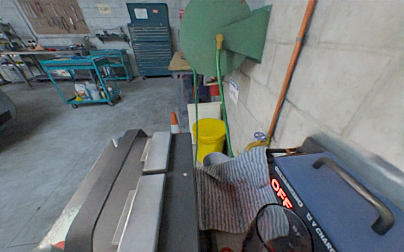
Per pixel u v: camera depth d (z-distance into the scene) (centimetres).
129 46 424.1
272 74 63.9
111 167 18.4
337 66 36.0
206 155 130.1
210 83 132.2
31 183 138.0
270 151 37.5
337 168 25.3
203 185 39.4
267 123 71.5
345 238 19.9
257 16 61.6
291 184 27.6
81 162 159.9
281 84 58.3
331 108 38.4
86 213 13.7
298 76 49.0
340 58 35.1
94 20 382.7
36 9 355.5
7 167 155.1
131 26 359.6
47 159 164.4
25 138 198.3
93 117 246.0
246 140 101.7
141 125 222.8
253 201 37.1
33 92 356.7
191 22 61.6
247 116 96.5
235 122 124.1
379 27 27.7
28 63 405.8
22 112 265.1
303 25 42.2
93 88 272.1
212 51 69.1
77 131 211.1
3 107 176.9
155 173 22.2
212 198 36.2
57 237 15.5
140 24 359.5
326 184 26.9
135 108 273.6
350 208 23.3
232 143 138.9
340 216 22.3
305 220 24.7
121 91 355.2
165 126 219.6
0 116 174.2
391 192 27.9
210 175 41.4
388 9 26.3
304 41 44.1
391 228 20.8
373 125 29.8
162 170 21.9
